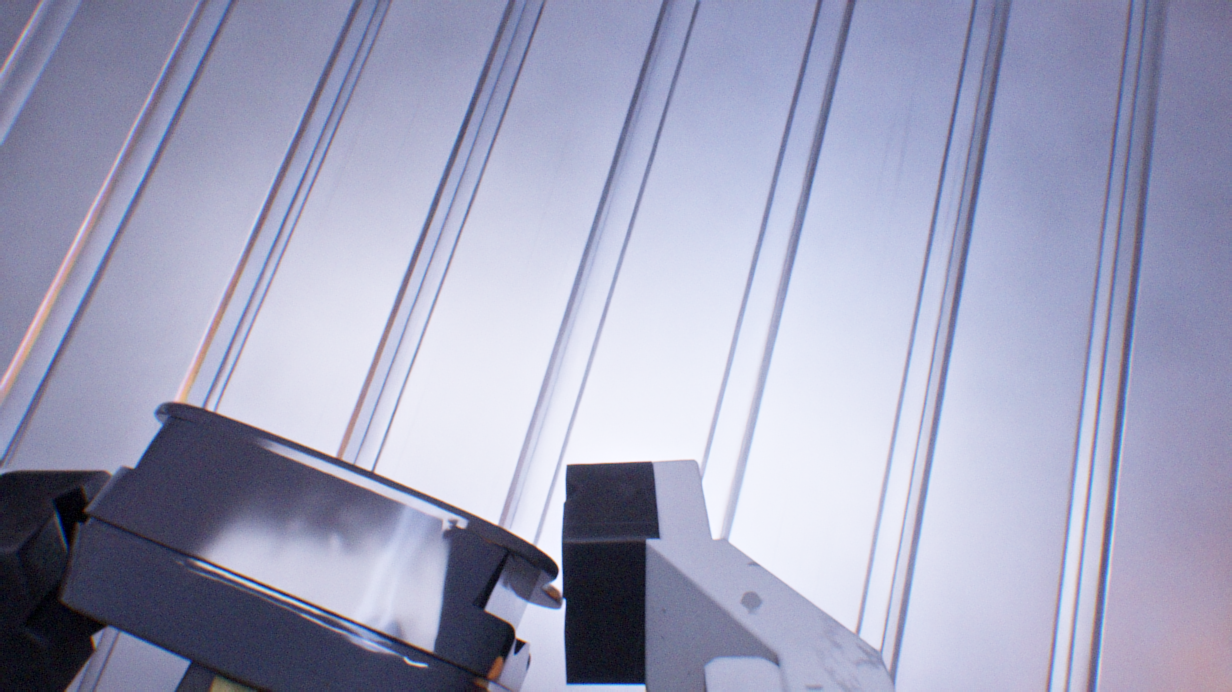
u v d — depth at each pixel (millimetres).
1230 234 246
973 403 231
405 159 255
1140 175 254
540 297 241
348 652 77
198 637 76
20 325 240
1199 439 228
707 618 78
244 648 76
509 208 250
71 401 233
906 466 238
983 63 277
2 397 235
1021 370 234
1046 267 243
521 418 231
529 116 259
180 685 102
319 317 240
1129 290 242
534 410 232
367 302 241
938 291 254
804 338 237
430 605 79
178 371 236
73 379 235
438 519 82
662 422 230
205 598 77
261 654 76
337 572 79
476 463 227
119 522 81
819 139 257
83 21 270
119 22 270
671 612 84
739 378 246
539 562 87
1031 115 258
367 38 282
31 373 242
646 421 230
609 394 233
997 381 233
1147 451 227
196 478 82
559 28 268
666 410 231
